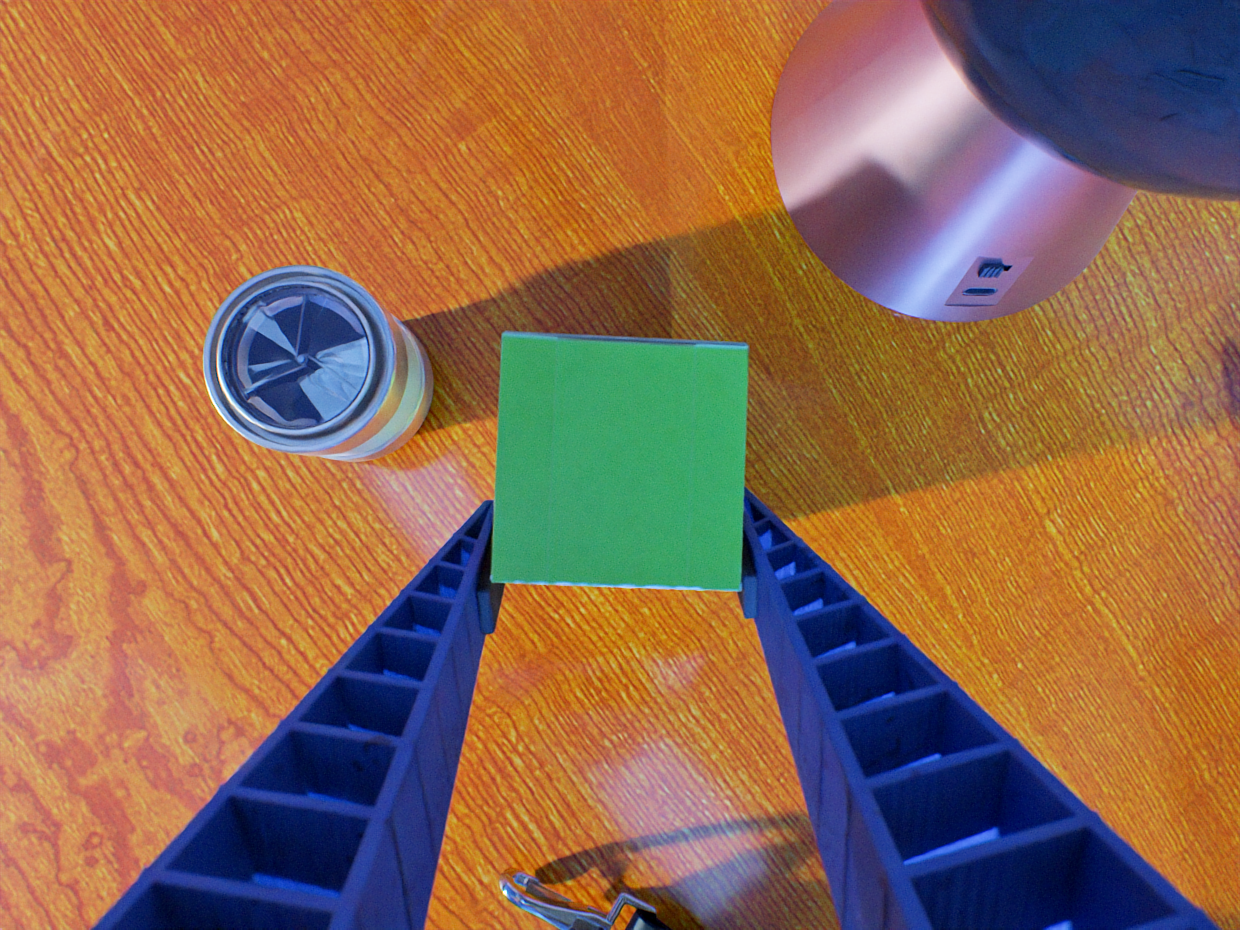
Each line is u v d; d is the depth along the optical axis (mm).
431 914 219
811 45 222
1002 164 179
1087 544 232
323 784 87
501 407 117
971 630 229
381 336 179
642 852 222
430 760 87
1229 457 235
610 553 118
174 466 222
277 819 75
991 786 77
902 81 184
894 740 85
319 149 229
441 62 231
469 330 228
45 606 219
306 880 77
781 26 236
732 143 234
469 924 219
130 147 226
